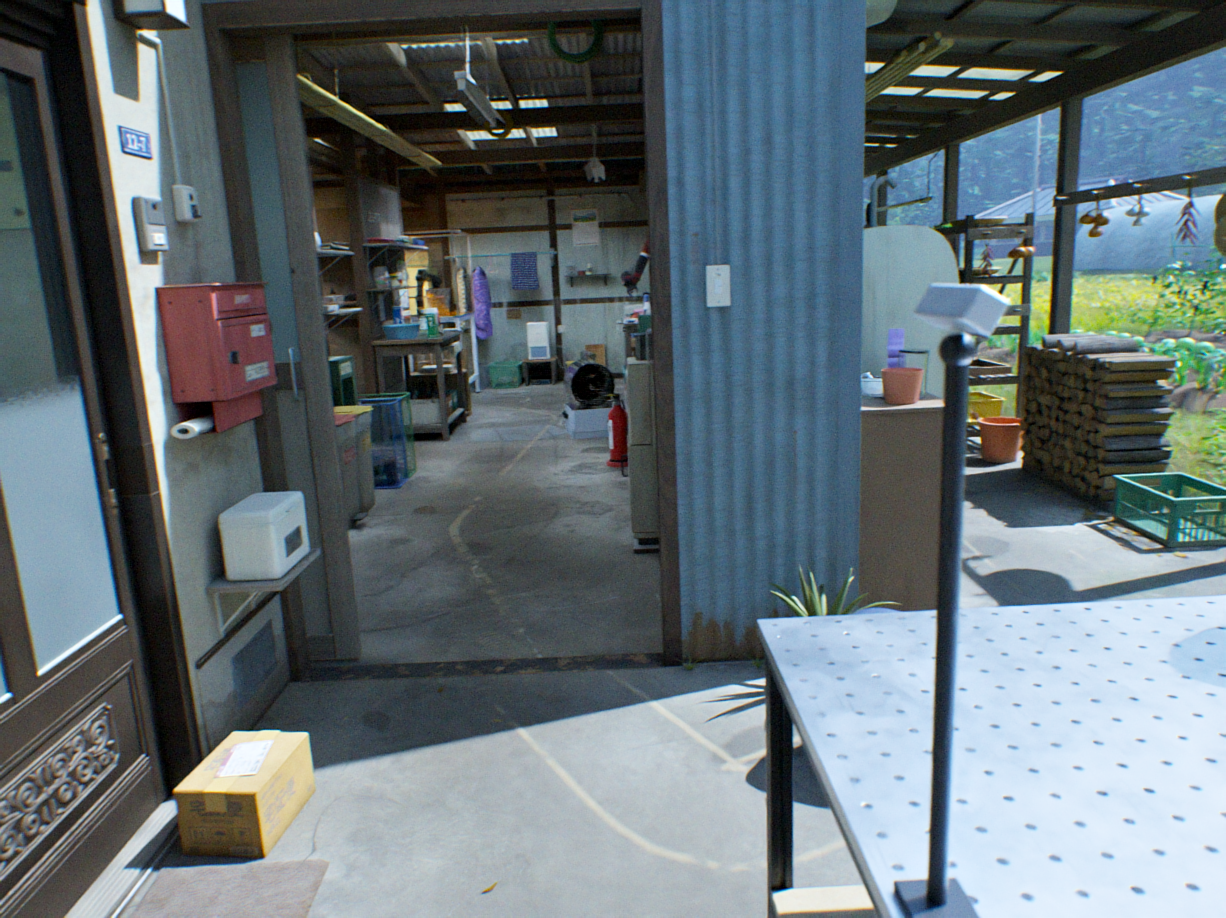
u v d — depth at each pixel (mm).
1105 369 4311
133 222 2091
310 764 2256
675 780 2262
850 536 2816
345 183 6640
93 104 1946
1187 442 5779
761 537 2828
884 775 1008
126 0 2033
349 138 6573
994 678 1226
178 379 2227
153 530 2136
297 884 1909
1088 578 3516
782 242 2643
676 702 2668
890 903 807
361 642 3215
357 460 4901
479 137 8803
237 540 2373
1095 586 3430
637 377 3945
